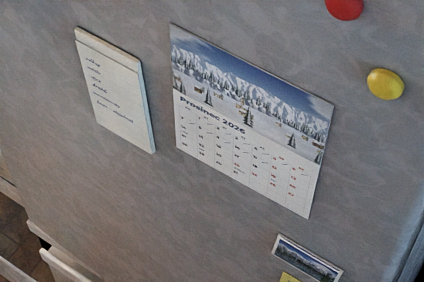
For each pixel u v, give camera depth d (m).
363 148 0.664
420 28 0.529
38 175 1.210
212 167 0.836
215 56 0.678
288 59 0.629
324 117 0.656
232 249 0.964
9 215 1.581
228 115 0.737
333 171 0.714
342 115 0.646
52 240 1.432
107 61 0.783
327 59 0.603
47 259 1.552
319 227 0.805
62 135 1.022
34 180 1.243
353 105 0.628
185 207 0.952
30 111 1.035
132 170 0.964
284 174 0.760
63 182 1.156
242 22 0.627
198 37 0.673
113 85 0.812
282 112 0.684
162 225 1.037
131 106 0.822
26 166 1.219
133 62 0.757
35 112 1.025
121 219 1.114
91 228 1.229
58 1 0.773
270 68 0.651
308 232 0.826
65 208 1.241
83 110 0.924
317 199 0.766
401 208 0.702
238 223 0.901
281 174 0.763
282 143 0.721
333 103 0.640
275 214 0.835
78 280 1.528
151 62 0.751
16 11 0.847
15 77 0.984
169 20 0.682
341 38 0.578
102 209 1.132
